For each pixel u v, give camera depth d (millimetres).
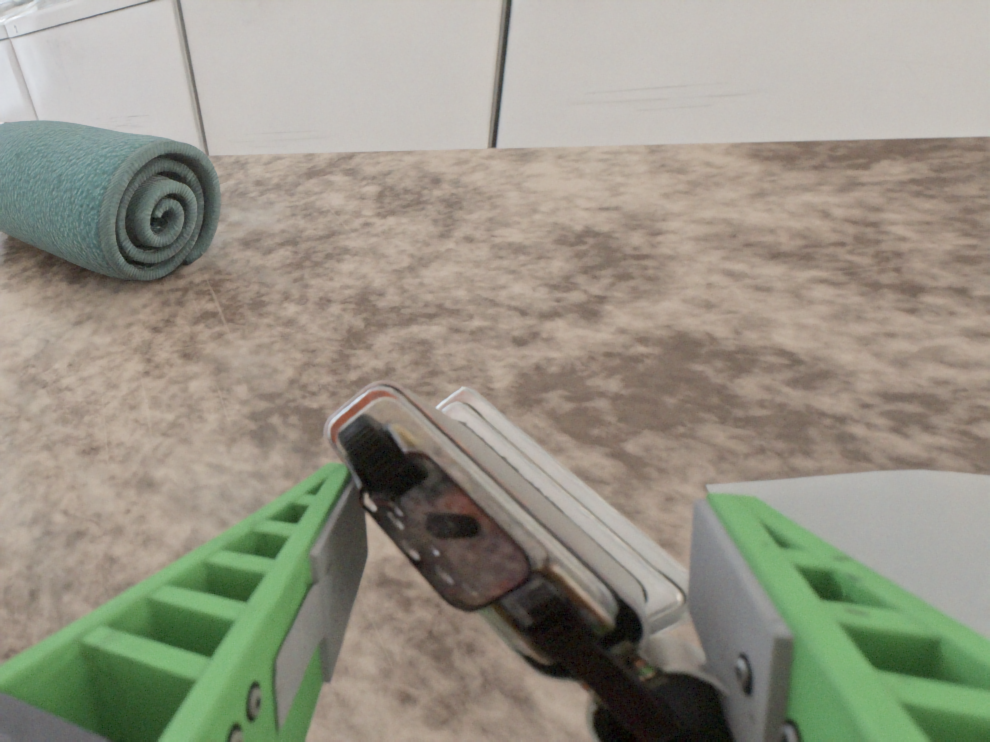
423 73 1203
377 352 246
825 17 832
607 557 93
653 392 191
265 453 225
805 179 240
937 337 175
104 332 326
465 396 123
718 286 214
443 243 287
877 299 190
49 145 358
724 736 72
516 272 255
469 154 342
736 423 175
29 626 201
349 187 359
